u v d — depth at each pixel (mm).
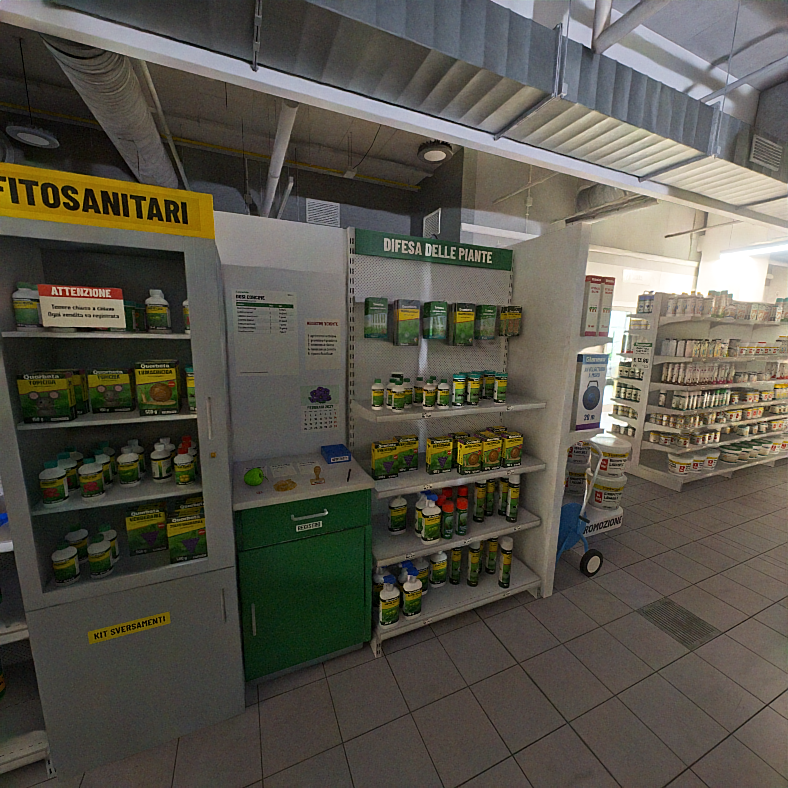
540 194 6127
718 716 1569
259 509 1466
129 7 1748
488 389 2083
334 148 5582
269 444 1890
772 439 4650
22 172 1002
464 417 2349
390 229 7053
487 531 2035
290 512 1521
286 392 1881
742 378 4193
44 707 1222
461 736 1470
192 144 5321
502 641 1926
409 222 7185
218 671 1447
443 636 1951
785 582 2443
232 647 1454
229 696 1484
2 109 4503
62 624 1203
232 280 1695
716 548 2819
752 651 1900
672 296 3808
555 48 2261
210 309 1225
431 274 2085
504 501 2186
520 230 6084
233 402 1786
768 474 4381
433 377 1932
